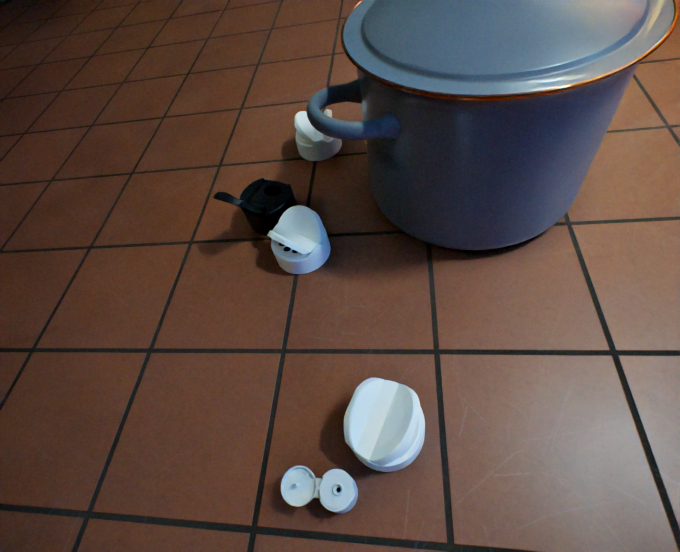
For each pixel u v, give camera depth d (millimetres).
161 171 598
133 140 664
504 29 268
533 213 360
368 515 294
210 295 442
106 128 704
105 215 558
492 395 329
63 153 678
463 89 263
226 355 394
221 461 335
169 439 354
